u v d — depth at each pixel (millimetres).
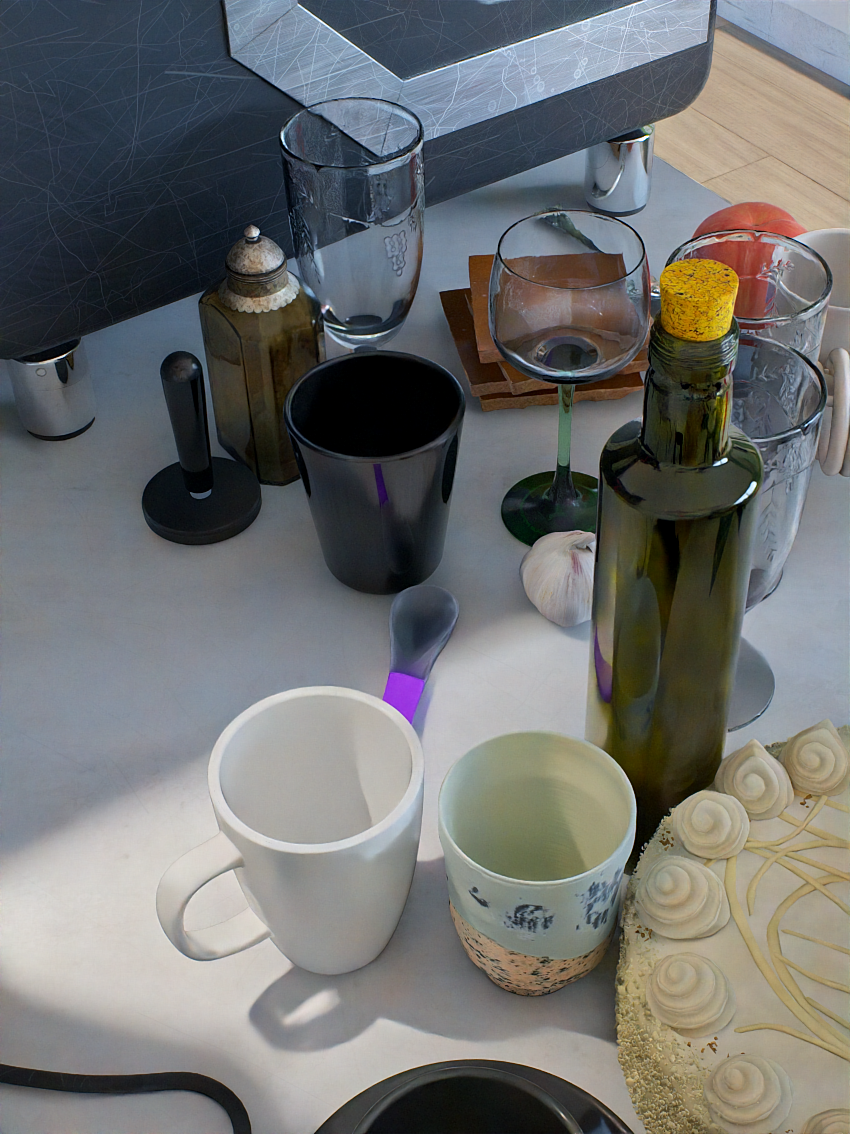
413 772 646
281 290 875
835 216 2805
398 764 676
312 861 623
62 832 764
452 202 1157
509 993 695
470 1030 683
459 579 879
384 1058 675
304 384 839
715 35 3307
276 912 658
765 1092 581
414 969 705
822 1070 600
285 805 708
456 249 1113
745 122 3048
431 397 853
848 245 932
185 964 710
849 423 848
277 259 867
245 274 864
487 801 682
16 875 747
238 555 898
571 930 642
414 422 869
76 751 800
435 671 831
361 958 693
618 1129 625
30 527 920
